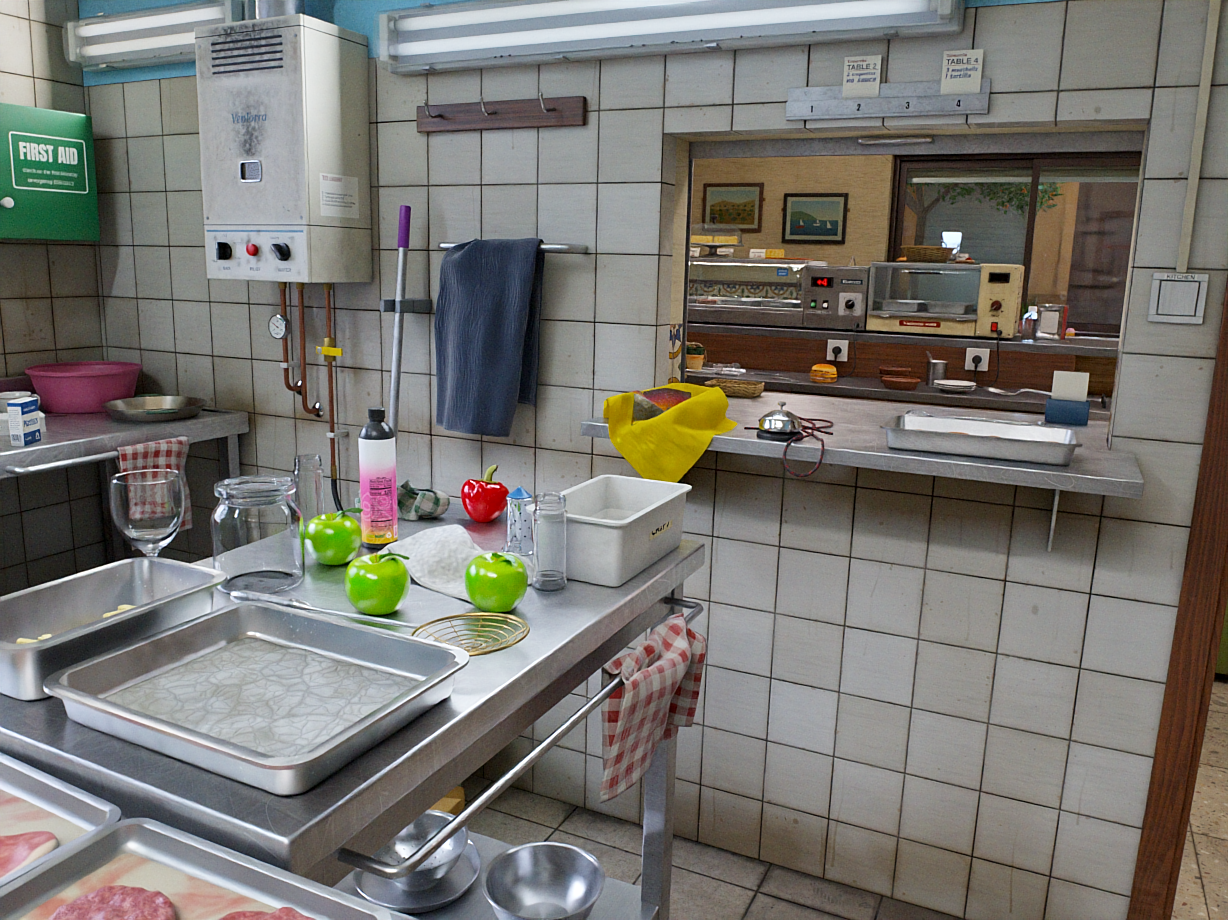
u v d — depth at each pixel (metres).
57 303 2.673
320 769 0.767
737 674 2.086
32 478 2.662
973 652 1.854
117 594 1.102
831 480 1.920
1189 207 1.561
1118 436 1.677
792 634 2.013
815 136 1.937
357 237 2.265
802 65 1.805
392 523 1.413
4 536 2.606
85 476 2.813
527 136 2.084
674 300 2.103
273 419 2.561
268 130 2.113
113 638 0.957
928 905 1.983
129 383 2.586
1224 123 1.529
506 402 2.095
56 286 2.665
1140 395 1.651
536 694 1.030
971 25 1.667
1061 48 1.612
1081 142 1.762
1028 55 1.636
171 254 2.625
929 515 1.846
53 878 0.684
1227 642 3.112
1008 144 1.817
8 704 0.890
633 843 2.193
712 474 2.031
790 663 2.026
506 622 1.136
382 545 1.408
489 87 2.105
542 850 1.606
